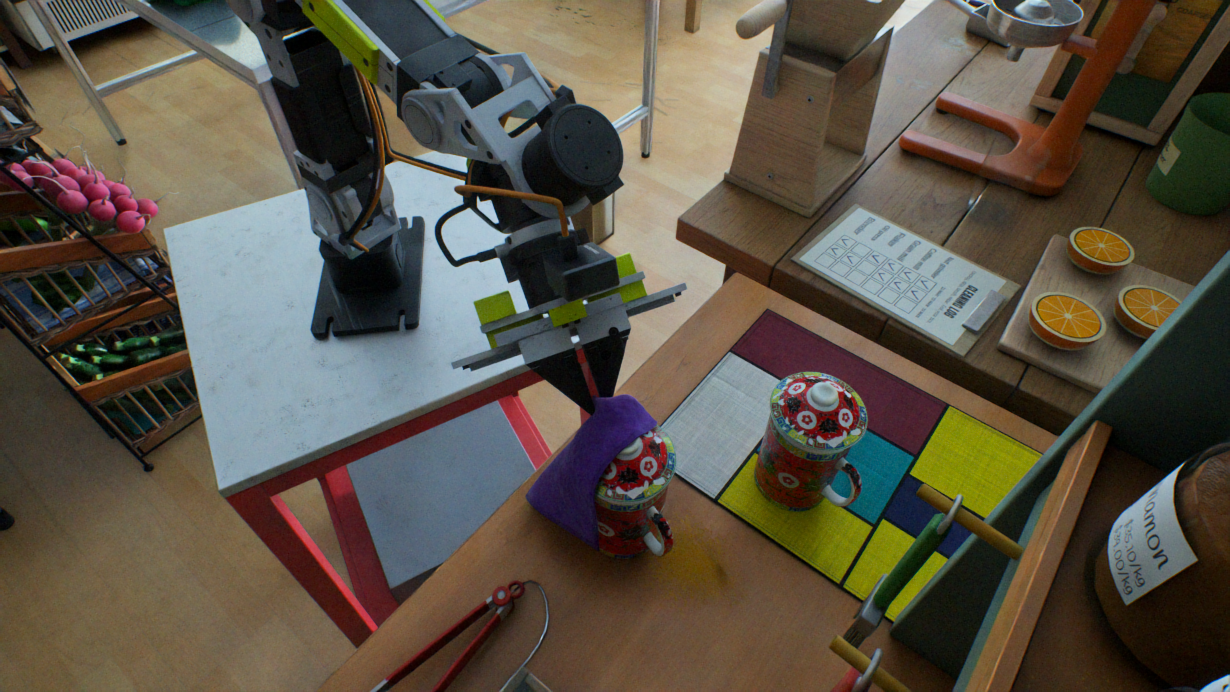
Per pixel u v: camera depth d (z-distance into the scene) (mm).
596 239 2239
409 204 1011
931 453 699
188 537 1581
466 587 606
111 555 1552
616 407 552
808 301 881
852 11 755
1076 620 283
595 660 567
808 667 565
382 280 867
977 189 993
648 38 2249
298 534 820
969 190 991
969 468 688
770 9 728
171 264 922
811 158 885
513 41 3182
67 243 1319
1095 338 740
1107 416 333
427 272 917
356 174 751
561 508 577
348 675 558
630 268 584
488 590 604
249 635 1441
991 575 455
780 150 908
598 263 480
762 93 850
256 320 857
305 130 688
